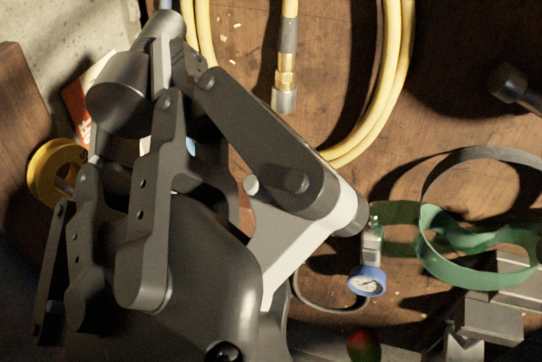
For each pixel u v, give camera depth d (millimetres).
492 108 322
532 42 268
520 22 262
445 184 404
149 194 95
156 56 133
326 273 615
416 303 594
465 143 359
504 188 378
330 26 324
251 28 351
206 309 79
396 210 459
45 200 254
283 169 78
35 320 126
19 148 262
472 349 546
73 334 108
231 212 118
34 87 262
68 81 323
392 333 698
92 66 344
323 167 73
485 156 340
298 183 72
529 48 272
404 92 345
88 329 94
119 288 86
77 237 113
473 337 493
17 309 314
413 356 912
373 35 317
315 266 611
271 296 88
